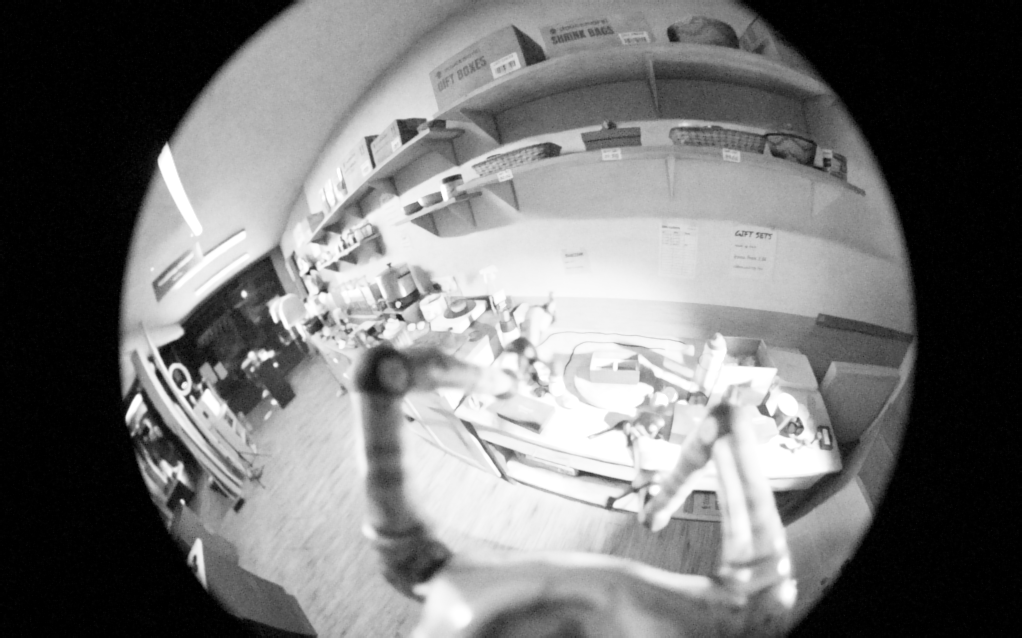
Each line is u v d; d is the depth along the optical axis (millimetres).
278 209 1646
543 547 944
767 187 407
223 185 517
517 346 417
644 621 68
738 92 259
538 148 580
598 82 470
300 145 884
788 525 330
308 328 2407
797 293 506
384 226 1363
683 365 786
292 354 3731
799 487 302
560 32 284
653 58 269
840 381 397
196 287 1178
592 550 867
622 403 711
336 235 1718
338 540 992
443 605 106
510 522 1102
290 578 587
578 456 689
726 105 322
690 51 183
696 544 682
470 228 1103
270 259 3025
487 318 1208
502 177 655
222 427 1251
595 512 1042
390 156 777
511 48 356
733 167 449
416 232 1272
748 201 483
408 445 214
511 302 1240
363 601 635
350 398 2411
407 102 762
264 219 1574
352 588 697
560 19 332
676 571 614
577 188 784
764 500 110
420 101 745
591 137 520
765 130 287
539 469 1166
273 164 837
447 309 1298
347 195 1036
